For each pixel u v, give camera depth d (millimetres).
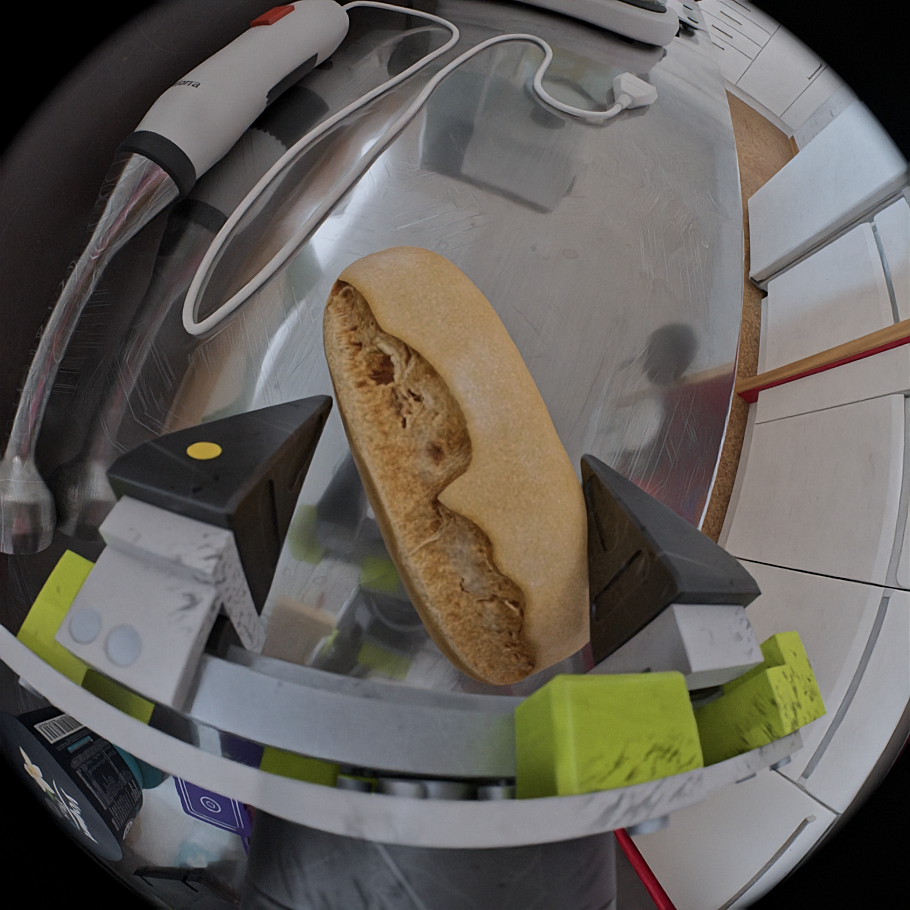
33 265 100
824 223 684
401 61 168
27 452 105
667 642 57
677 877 392
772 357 997
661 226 164
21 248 86
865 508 496
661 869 451
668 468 152
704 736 56
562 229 159
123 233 116
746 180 1257
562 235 159
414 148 160
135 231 123
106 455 138
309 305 150
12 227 73
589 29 188
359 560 142
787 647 53
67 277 102
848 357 615
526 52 176
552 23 185
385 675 139
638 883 443
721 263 165
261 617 138
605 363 154
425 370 95
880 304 508
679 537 74
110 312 144
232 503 50
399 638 141
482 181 160
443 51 168
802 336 850
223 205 152
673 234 164
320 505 143
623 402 154
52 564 130
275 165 150
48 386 110
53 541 131
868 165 407
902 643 278
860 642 387
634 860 533
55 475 135
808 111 1040
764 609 708
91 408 139
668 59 192
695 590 57
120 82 78
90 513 135
